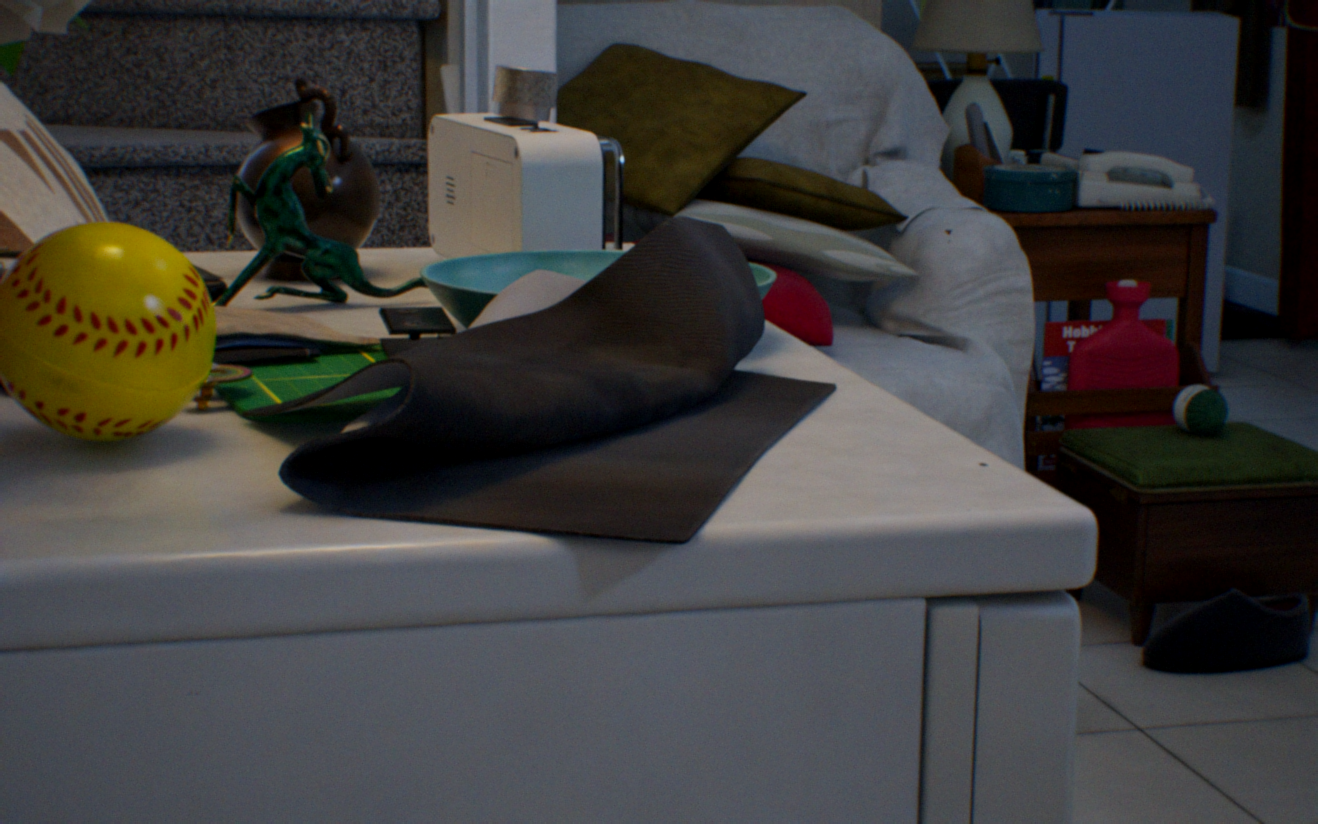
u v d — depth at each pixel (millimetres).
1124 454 3399
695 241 842
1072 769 696
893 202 3552
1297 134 5720
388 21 3050
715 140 3376
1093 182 3704
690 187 3319
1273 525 3372
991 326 3409
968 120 3797
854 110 3735
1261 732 3025
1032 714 687
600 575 643
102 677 616
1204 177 5360
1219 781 2848
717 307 826
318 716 633
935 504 680
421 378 669
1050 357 3676
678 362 813
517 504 667
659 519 652
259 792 633
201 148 2967
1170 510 3327
